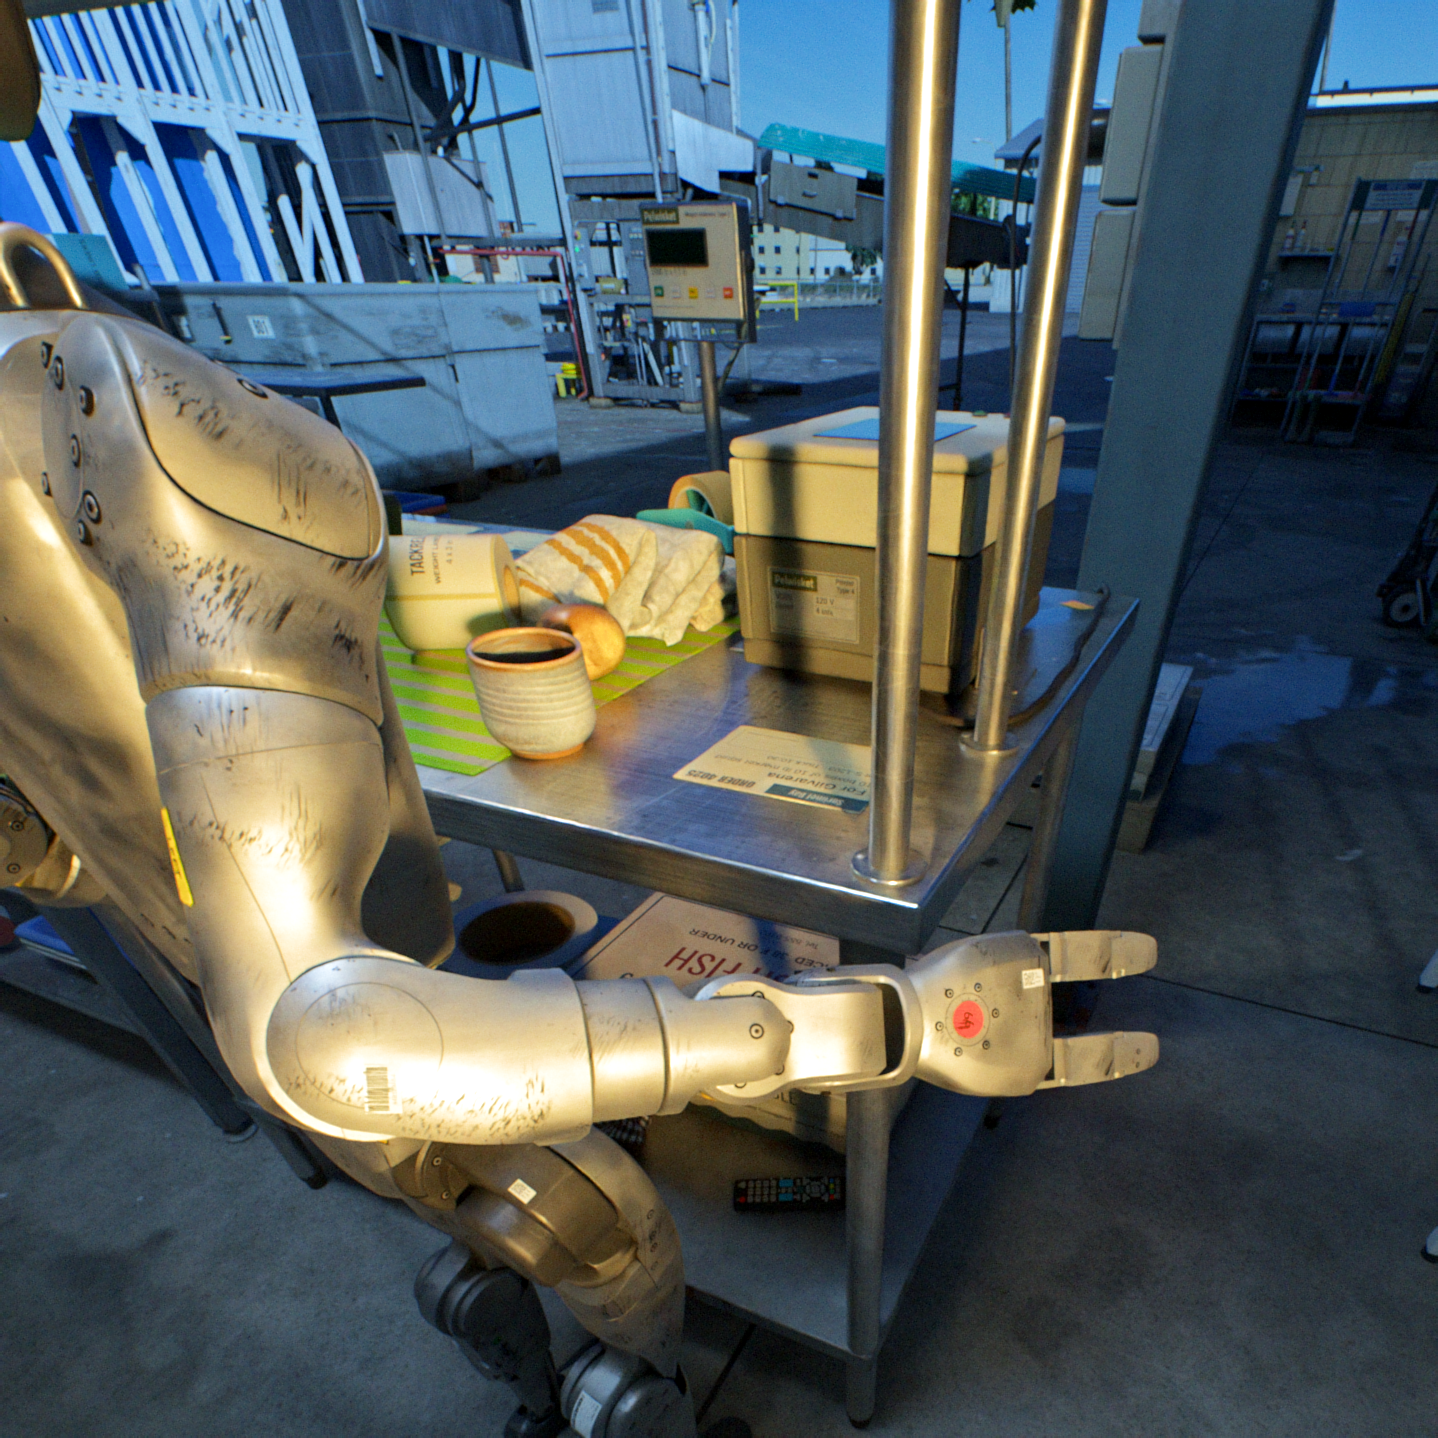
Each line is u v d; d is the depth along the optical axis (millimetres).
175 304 4762
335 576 262
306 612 254
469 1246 846
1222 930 2017
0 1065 1651
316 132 8452
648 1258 651
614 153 8376
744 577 699
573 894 2119
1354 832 2379
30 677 296
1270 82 837
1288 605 4040
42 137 7331
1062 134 408
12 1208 1398
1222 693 3174
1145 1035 472
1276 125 853
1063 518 5487
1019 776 613
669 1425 838
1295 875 2205
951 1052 393
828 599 682
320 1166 1418
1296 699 3133
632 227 8726
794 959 1286
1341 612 3959
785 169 8184
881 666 412
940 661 679
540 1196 544
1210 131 873
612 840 536
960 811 558
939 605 651
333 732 261
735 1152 1192
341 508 266
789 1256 1066
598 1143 579
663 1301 717
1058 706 697
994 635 574
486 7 8308
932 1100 1269
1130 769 1370
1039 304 453
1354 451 7726
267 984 263
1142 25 863
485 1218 536
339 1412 1151
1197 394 1011
